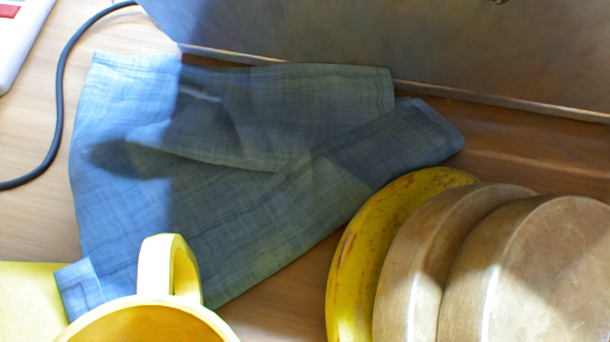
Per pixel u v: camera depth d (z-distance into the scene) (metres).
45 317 0.273
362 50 0.288
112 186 0.308
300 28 0.277
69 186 0.316
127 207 0.302
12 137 0.334
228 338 0.178
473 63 0.274
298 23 0.271
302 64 0.326
